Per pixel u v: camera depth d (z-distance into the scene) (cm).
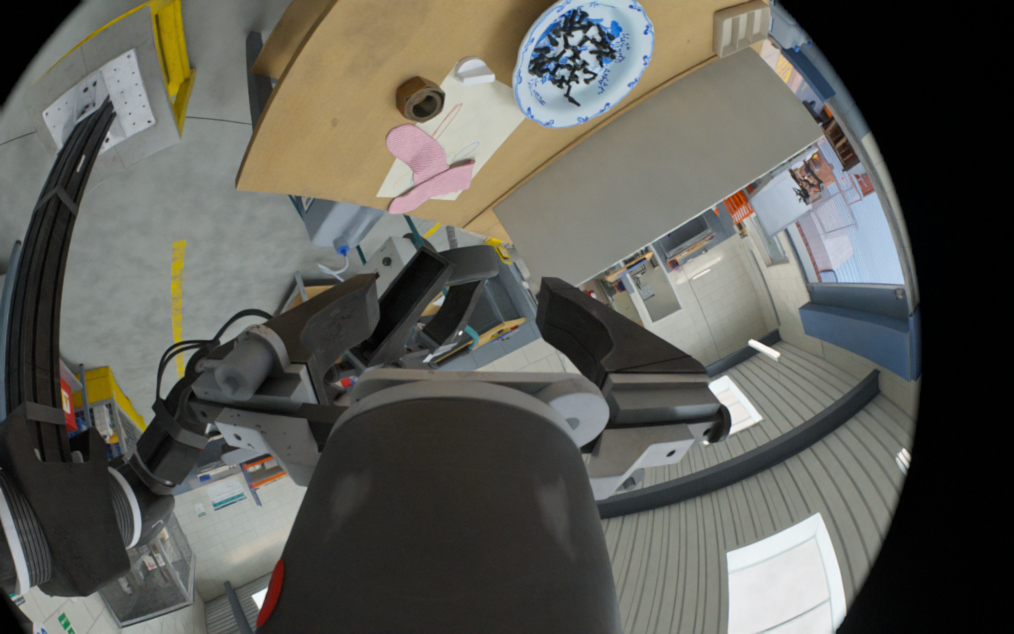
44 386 11.2
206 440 30.4
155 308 138.6
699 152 37.5
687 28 16.6
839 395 103.8
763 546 97.2
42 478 7.1
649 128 43.4
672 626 101.1
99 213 61.8
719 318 471.2
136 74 17.7
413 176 50.2
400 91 29.8
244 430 6.8
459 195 63.0
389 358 20.0
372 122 34.8
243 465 586.2
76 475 11.6
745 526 130.4
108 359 141.4
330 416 7.2
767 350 264.3
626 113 45.5
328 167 39.8
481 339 304.5
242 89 63.0
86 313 94.7
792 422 165.3
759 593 70.9
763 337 354.5
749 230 309.2
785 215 171.4
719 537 144.9
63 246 15.5
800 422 153.5
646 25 16.8
